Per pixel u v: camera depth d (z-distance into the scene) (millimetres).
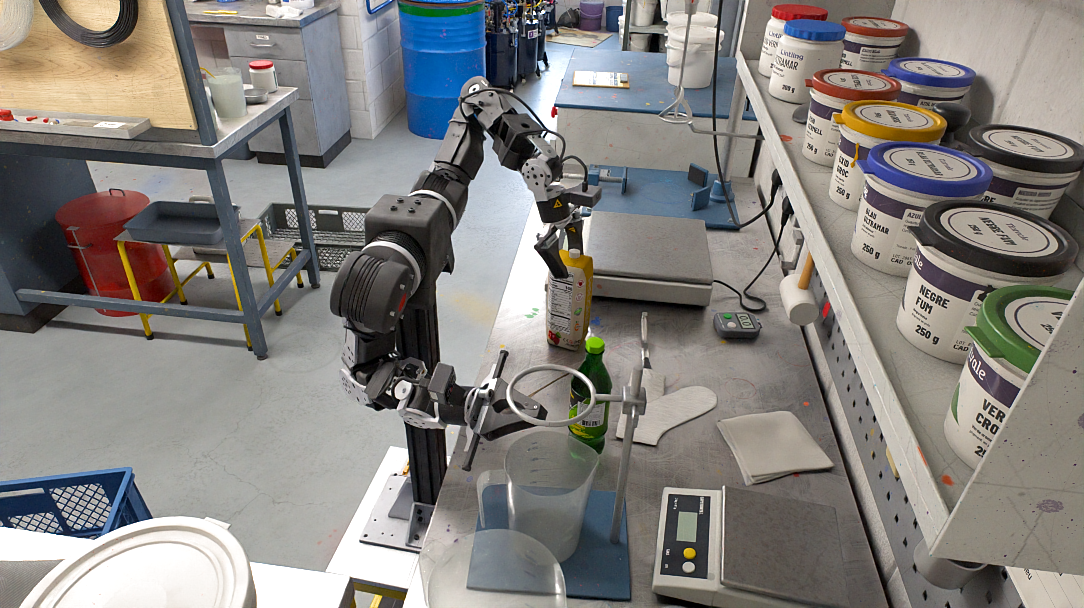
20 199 2676
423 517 1482
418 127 4760
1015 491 353
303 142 4146
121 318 2917
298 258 2959
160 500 2130
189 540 742
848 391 1133
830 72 827
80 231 2695
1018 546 374
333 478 2220
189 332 2848
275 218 3579
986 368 397
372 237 1086
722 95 2232
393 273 978
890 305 574
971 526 371
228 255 2443
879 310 567
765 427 1168
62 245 2903
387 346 1081
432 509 1461
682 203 1891
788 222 1703
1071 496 350
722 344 1379
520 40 5665
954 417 432
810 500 1054
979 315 405
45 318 2864
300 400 2522
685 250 1537
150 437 2350
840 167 718
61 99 2133
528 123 1221
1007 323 393
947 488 410
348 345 1087
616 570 937
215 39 4468
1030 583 562
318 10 3921
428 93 4579
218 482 2195
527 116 1238
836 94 772
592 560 949
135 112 2123
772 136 893
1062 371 310
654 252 1526
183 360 2696
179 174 4155
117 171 4169
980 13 866
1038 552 375
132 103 2107
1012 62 783
